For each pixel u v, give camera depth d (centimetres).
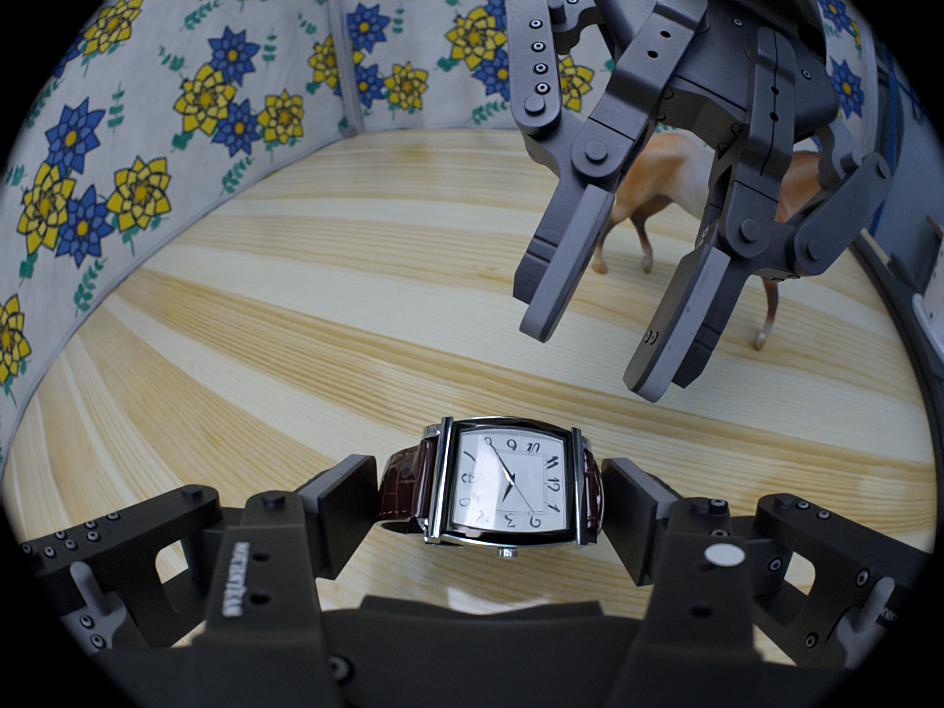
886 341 21.0
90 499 14.6
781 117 5.3
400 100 75.4
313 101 68.7
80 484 15.2
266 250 37.8
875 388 17.7
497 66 62.8
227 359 25.0
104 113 24.9
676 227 35.9
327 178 55.2
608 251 32.4
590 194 7.4
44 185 18.2
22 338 19.6
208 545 5.1
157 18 22.8
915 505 8.7
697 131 8.0
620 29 6.8
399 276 31.2
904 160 53.9
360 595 13.5
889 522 9.7
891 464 12.6
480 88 66.7
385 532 15.8
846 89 29.7
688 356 7.4
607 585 13.2
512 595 13.4
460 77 67.0
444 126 76.0
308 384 22.8
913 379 16.8
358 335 26.0
